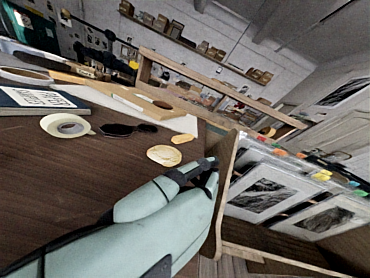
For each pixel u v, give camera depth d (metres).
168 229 0.052
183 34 3.784
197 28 3.637
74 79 0.408
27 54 0.378
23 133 0.165
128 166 0.188
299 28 2.766
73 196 0.124
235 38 3.653
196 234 0.063
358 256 0.457
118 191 0.147
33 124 0.185
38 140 0.165
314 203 0.430
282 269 0.614
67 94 0.278
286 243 0.507
